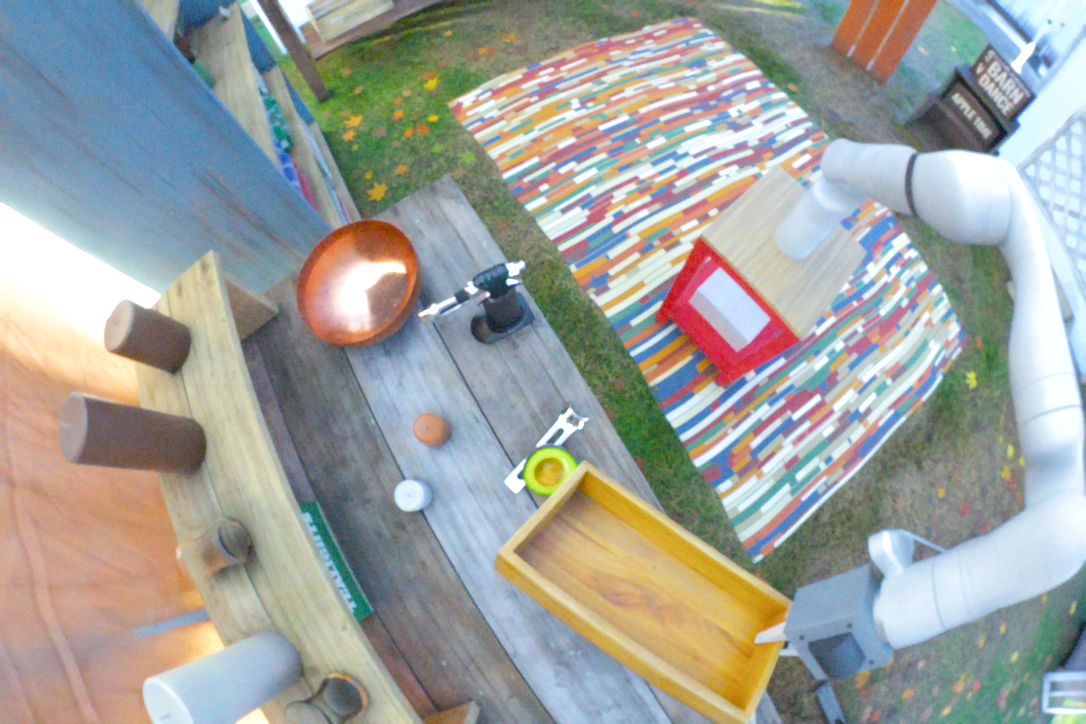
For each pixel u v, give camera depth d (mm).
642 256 1490
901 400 1279
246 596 430
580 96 1687
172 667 379
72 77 259
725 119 1609
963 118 1189
